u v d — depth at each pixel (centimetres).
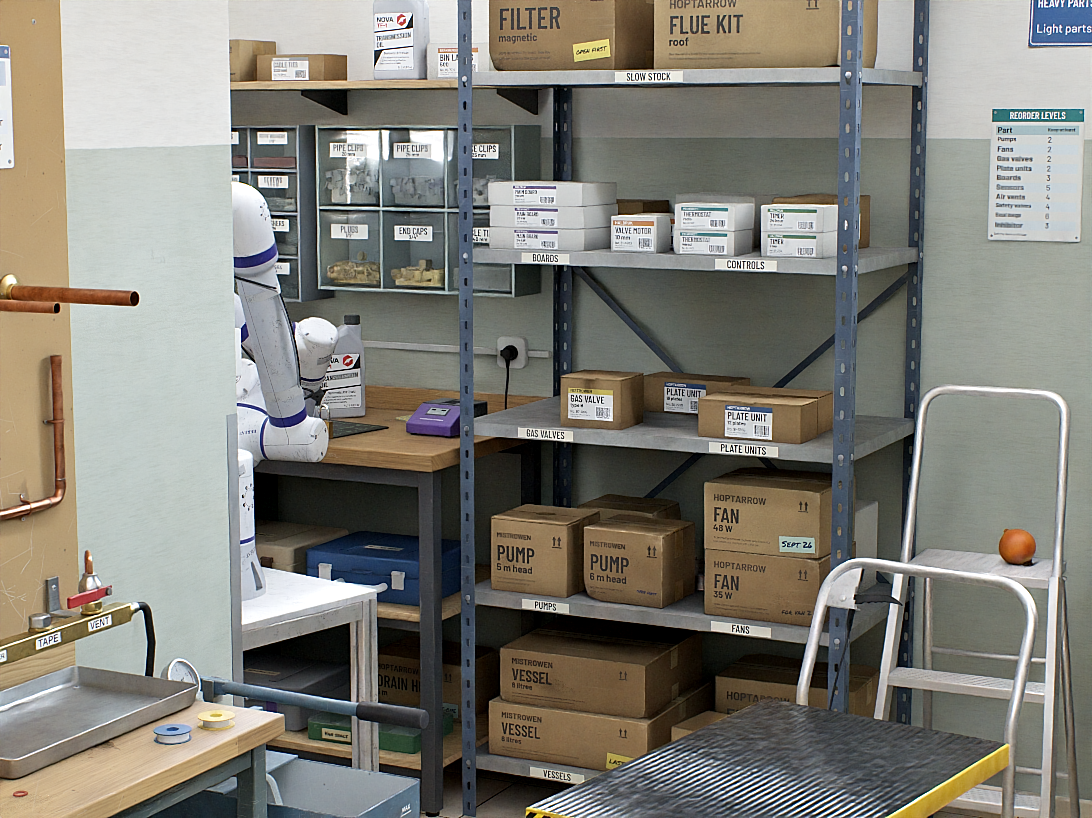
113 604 293.7
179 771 267.7
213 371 336.4
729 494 444.8
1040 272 458.6
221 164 334.7
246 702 510.0
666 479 505.1
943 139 464.7
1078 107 450.2
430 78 501.4
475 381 528.2
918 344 469.8
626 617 456.8
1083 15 446.8
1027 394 433.3
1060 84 451.3
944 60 462.3
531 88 503.6
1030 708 472.4
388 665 520.7
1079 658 465.7
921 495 477.8
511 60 456.5
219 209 335.0
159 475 325.1
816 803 300.5
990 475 469.7
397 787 315.3
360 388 523.4
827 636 435.5
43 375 293.5
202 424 334.6
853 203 420.4
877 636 487.2
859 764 319.0
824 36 426.5
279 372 439.9
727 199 467.3
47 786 257.7
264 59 522.2
